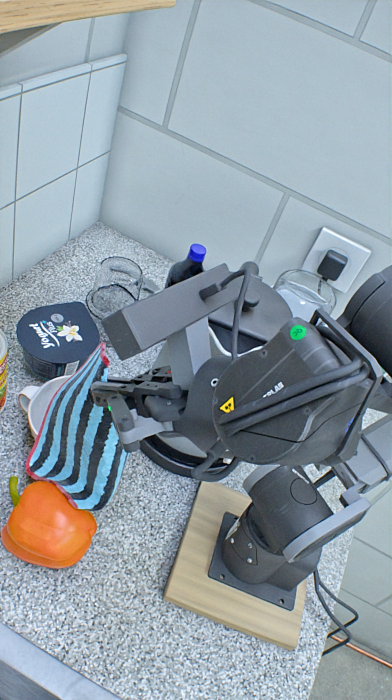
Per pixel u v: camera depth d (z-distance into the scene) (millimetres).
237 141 764
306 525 439
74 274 835
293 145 732
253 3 641
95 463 484
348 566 1256
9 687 491
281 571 518
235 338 329
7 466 574
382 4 579
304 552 442
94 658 465
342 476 492
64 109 683
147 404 379
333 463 309
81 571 518
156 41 725
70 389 488
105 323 320
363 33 609
